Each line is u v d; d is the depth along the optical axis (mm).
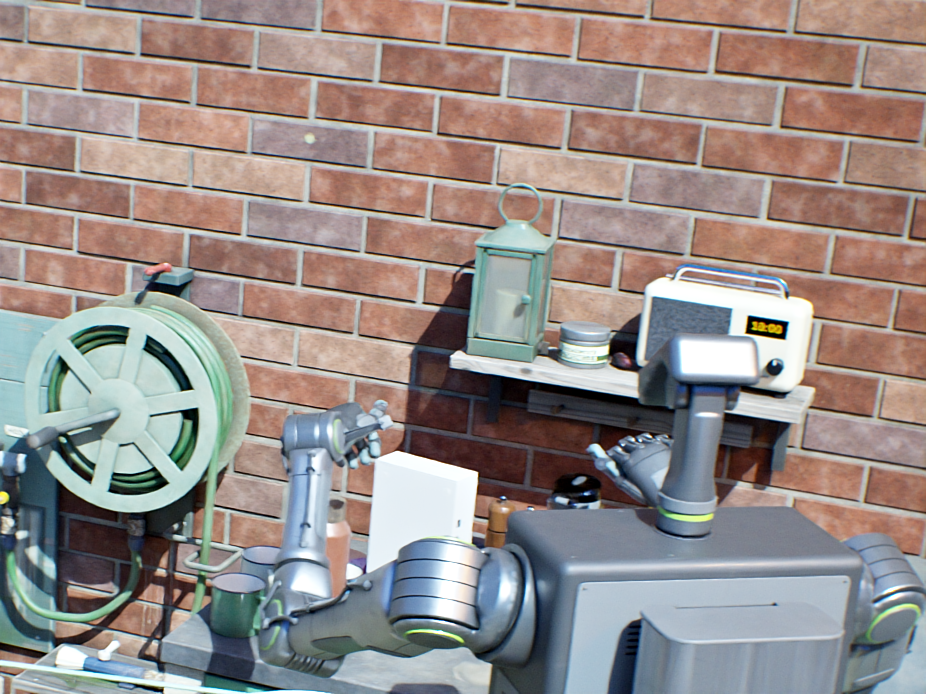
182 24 3413
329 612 2388
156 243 3552
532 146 3251
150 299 3507
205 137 3459
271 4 3345
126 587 3744
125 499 3474
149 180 3525
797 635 2009
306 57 3348
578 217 3251
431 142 3309
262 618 2558
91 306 3641
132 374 3397
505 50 3222
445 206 3331
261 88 3394
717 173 3150
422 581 2132
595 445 2909
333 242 3426
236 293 3524
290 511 2674
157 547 3737
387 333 3437
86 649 3847
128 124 3508
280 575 2619
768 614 2060
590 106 3196
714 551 2120
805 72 3052
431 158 3317
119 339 3410
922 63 2987
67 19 3492
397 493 3106
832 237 3113
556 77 3200
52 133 3570
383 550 3148
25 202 3631
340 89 3343
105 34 3473
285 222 3449
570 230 3262
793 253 3139
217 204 3487
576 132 3212
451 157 3304
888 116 3026
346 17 3302
